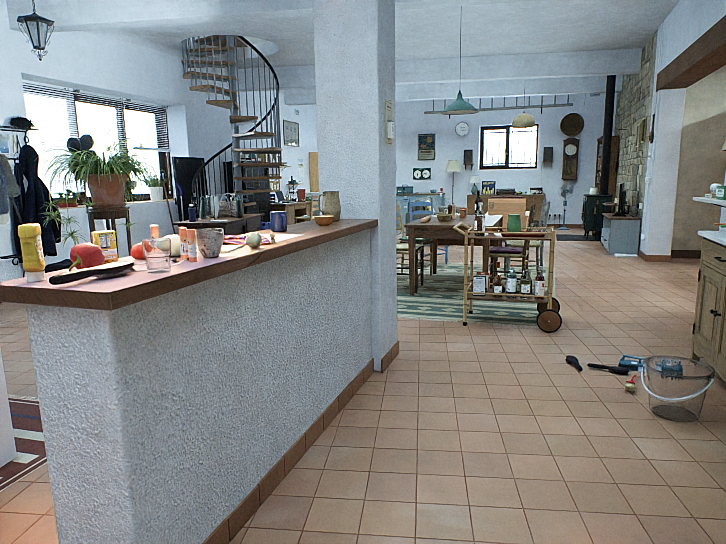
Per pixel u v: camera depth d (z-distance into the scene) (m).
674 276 6.259
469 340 3.984
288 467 2.232
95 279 1.362
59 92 6.488
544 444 2.433
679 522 1.875
